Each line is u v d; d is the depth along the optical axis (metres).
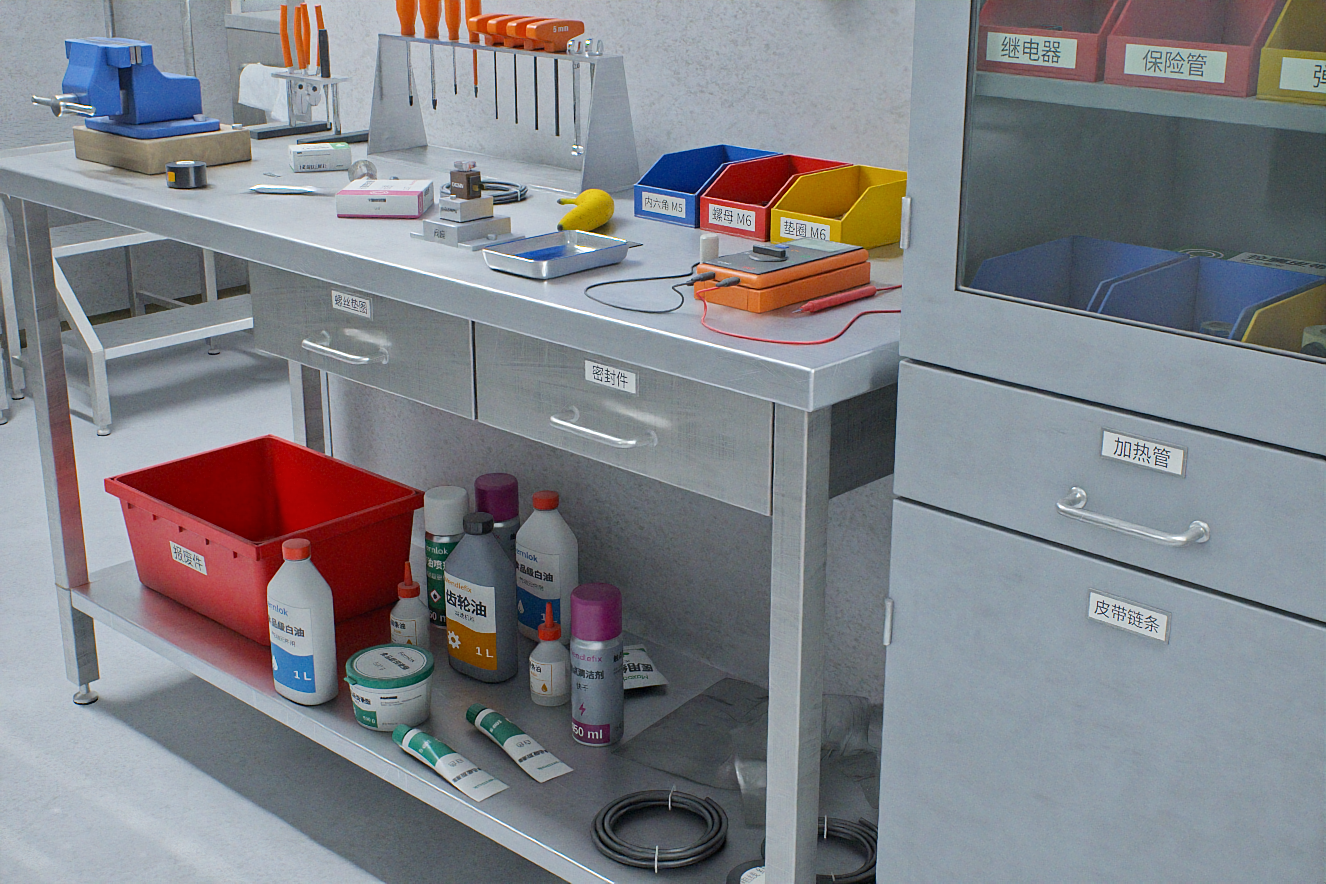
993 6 1.494
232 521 2.852
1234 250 1.817
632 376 1.738
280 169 2.464
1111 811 1.526
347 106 2.812
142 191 2.310
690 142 2.323
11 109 4.611
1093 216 1.742
